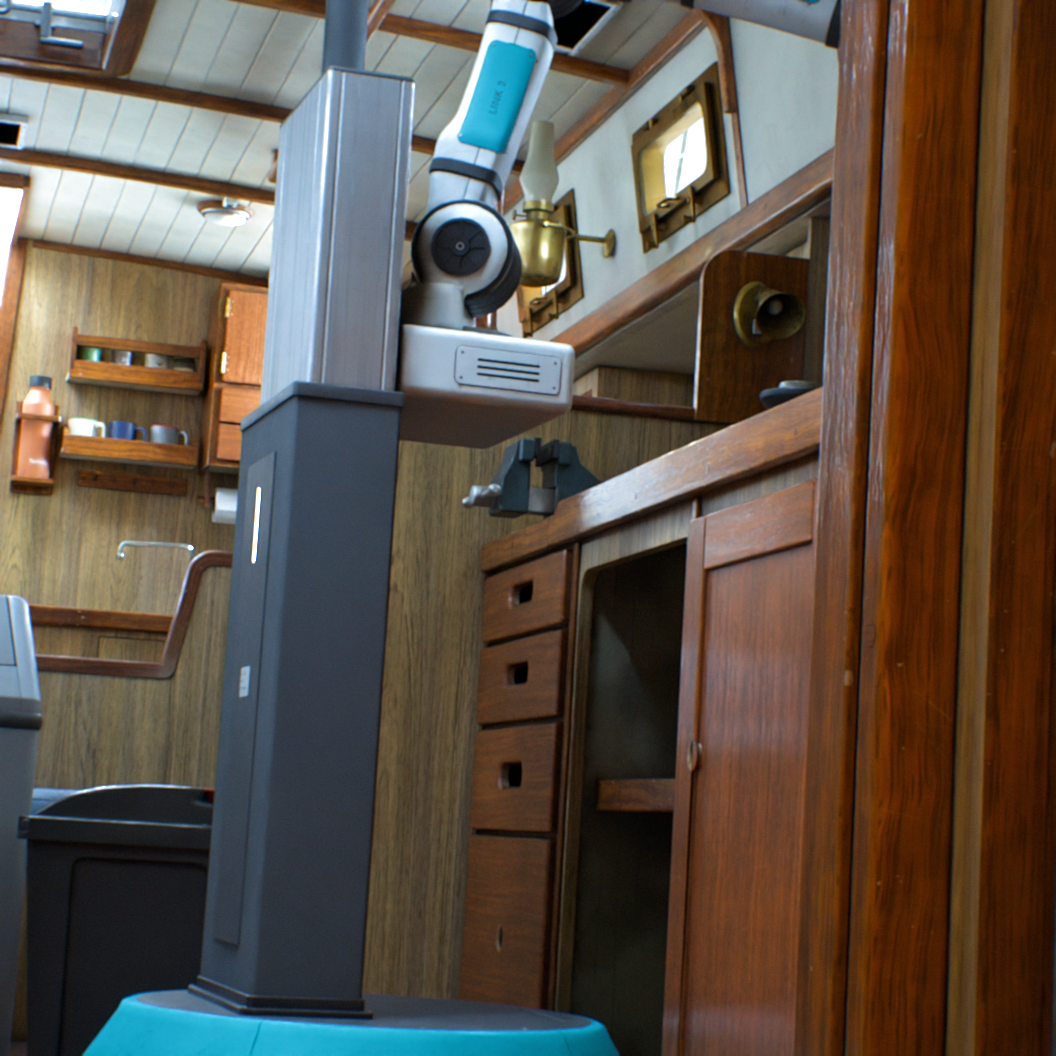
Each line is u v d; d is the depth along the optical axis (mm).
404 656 3657
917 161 912
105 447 6474
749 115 4080
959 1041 869
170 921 4120
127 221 6313
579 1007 3169
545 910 3188
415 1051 2478
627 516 2972
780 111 3946
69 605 6532
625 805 3066
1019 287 887
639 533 2978
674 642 3252
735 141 4138
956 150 916
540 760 3266
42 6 4945
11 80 5191
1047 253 891
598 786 3188
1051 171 895
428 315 2793
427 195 5695
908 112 914
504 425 2875
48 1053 4108
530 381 2755
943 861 885
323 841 2599
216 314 6548
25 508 6531
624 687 3229
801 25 2844
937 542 897
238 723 2749
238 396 6466
